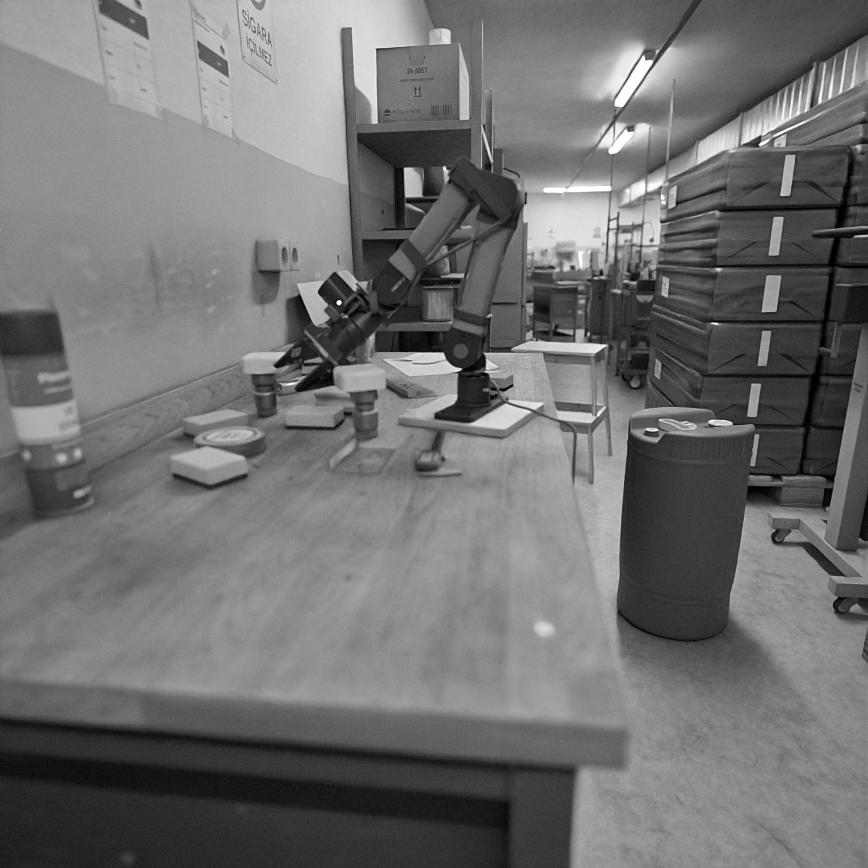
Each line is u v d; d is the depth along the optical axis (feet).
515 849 1.459
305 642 1.573
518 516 2.319
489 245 3.377
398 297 3.606
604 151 30.769
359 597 1.778
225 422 3.436
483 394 3.642
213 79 4.069
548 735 1.316
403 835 1.693
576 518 2.294
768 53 16.092
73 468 2.387
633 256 43.517
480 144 7.010
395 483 2.679
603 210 50.062
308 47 5.857
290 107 5.439
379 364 5.724
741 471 5.693
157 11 3.440
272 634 1.608
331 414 3.498
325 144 6.429
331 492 2.586
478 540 2.127
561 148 29.739
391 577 1.888
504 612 1.693
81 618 1.694
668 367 10.997
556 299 25.208
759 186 8.271
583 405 11.765
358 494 2.560
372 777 1.468
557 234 51.027
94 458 2.902
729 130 23.216
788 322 8.750
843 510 7.008
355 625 1.643
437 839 1.682
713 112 22.677
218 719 1.421
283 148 5.300
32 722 1.559
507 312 13.452
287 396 4.430
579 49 15.567
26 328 2.189
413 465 2.909
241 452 3.015
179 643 1.576
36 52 2.593
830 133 8.757
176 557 2.036
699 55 16.172
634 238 50.357
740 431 5.616
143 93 3.322
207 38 3.980
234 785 1.721
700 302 9.176
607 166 35.925
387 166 9.421
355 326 3.704
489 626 1.629
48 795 1.827
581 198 50.021
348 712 1.367
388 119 7.227
